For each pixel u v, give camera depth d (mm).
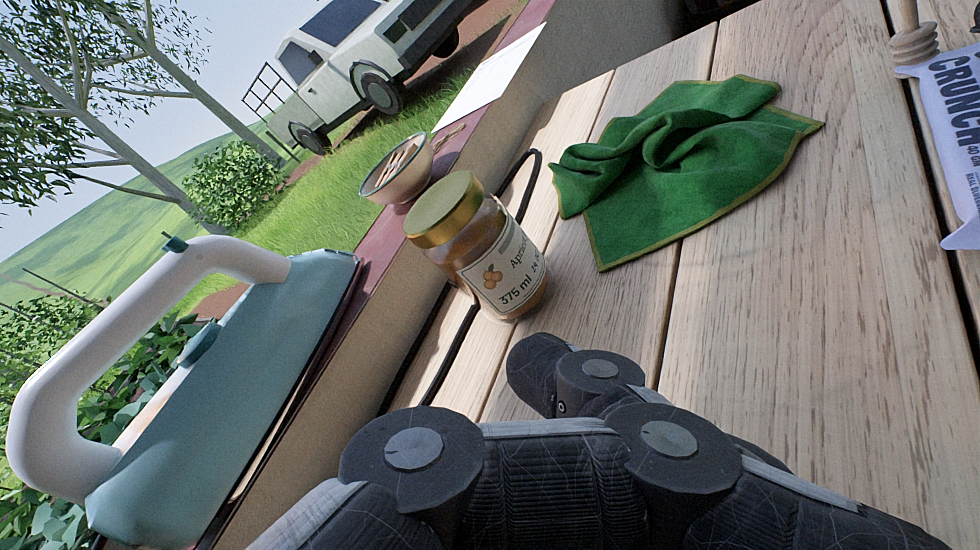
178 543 263
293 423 322
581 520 56
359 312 371
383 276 390
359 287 410
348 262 418
